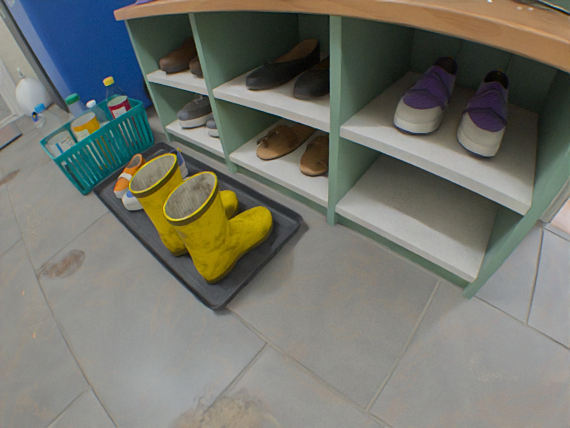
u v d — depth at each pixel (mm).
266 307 541
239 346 494
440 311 495
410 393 408
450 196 593
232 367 469
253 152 758
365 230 615
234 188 764
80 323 537
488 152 364
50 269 640
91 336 516
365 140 445
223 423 405
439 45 530
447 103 457
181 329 522
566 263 513
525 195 327
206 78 599
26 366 467
